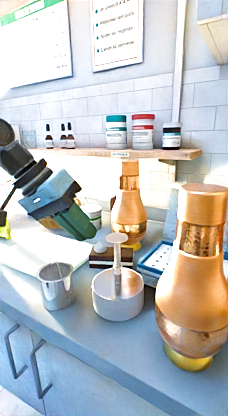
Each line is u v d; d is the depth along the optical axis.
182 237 0.293
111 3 0.791
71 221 0.379
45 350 0.507
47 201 0.346
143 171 0.905
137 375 0.333
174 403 0.305
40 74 1.037
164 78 0.768
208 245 0.279
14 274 0.586
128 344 0.383
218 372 0.335
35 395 0.608
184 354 0.315
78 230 0.392
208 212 0.267
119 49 0.821
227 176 0.752
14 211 1.096
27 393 0.634
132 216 0.642
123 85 0.849
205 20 0.415
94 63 0.886
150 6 0.740
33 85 1.090
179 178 0.838
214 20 0.416
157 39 0.757
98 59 0.873
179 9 0.681
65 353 0.466
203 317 0.286
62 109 1.026
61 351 0.472
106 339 0.393
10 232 0.851
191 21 0.695
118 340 0.390
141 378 0.329
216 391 0.310
